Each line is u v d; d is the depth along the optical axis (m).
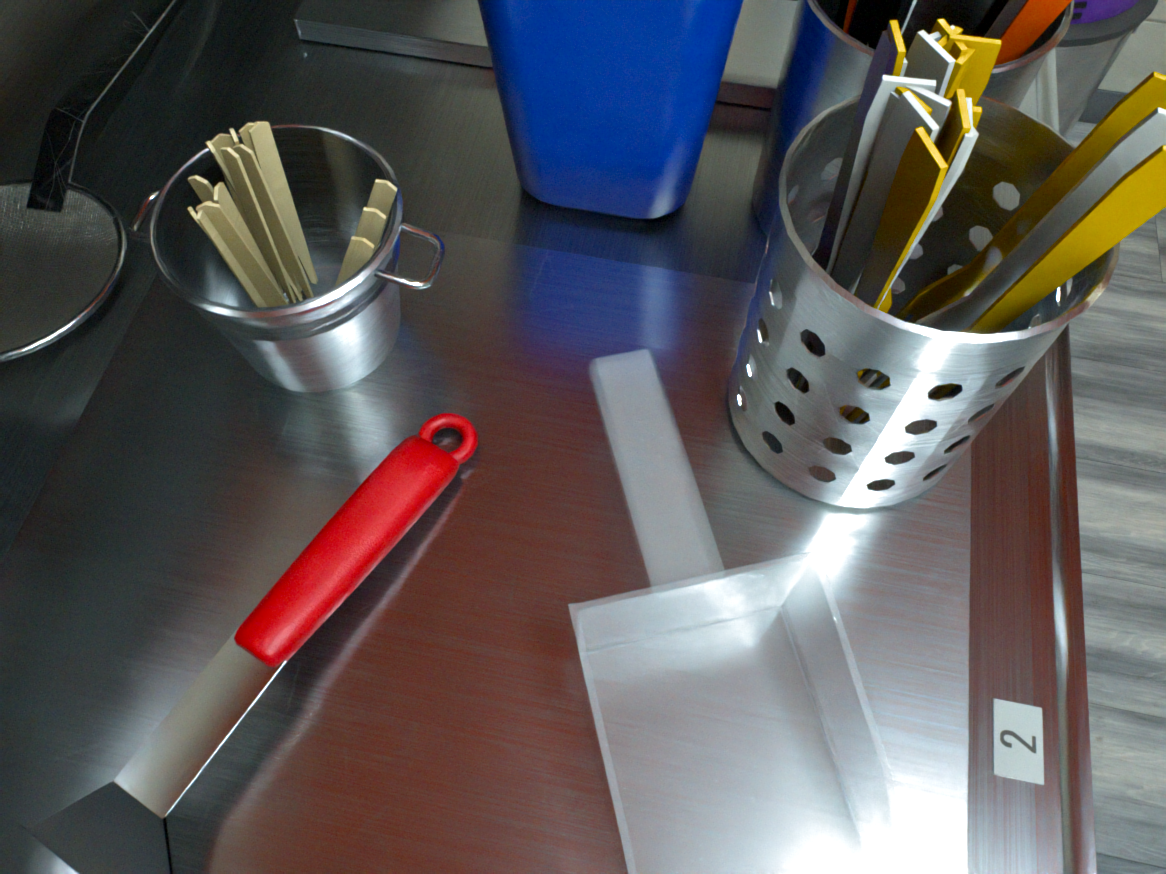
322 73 0.512
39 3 0.541
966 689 0.337
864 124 0.255
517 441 0.386
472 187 0.472
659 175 0.423
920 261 0.375
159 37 0.526
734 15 0.349
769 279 0.310
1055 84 0.503
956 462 0.381
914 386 0.287
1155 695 1.247
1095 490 1.392
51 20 0.533
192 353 0.407
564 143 0.416
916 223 0.250
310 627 0.323
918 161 0.238
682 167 0.422
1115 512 1.374
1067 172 0.282
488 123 0.494
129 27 0.497
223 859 0.310
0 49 0.522
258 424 0.390
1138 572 1.330
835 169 0.389
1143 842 1.160
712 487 0.376
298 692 0.337
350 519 0.343
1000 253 0.318
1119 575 1.328
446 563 0.360
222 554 0.362
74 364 0.422
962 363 0.273
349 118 0.496
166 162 0.481
